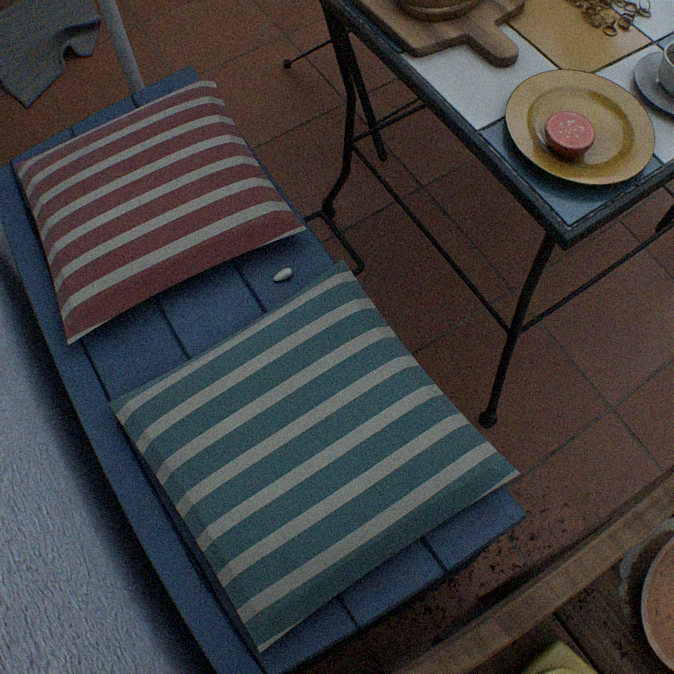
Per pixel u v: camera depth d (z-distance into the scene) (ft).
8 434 2.460
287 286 3.323
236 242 3.270
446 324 4.851
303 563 2.476
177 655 2.798
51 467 2.790
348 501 2.589
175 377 2.887
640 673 1.222
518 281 5.018
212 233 3.244
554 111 2.679
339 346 2.925
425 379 2.928
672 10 3.063
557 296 4.953
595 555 1.140
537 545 4.058
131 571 3.022
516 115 2.619
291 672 3.120
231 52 6.283
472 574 3.978
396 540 2.576
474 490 2.682
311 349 2.915
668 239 5.193
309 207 5.363
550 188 2.504
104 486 3.559
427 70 2.815
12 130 5.877
